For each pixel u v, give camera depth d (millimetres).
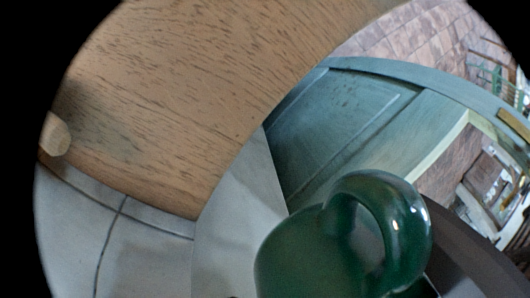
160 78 53
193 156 98
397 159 243
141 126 67
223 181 242
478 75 640
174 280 93
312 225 62
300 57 71
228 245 173
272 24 52
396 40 576
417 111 229
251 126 97
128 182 87
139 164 83
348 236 53
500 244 1420
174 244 114
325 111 464
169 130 78
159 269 89
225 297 126
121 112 52
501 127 80
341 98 429
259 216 253
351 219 53
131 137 67
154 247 96
